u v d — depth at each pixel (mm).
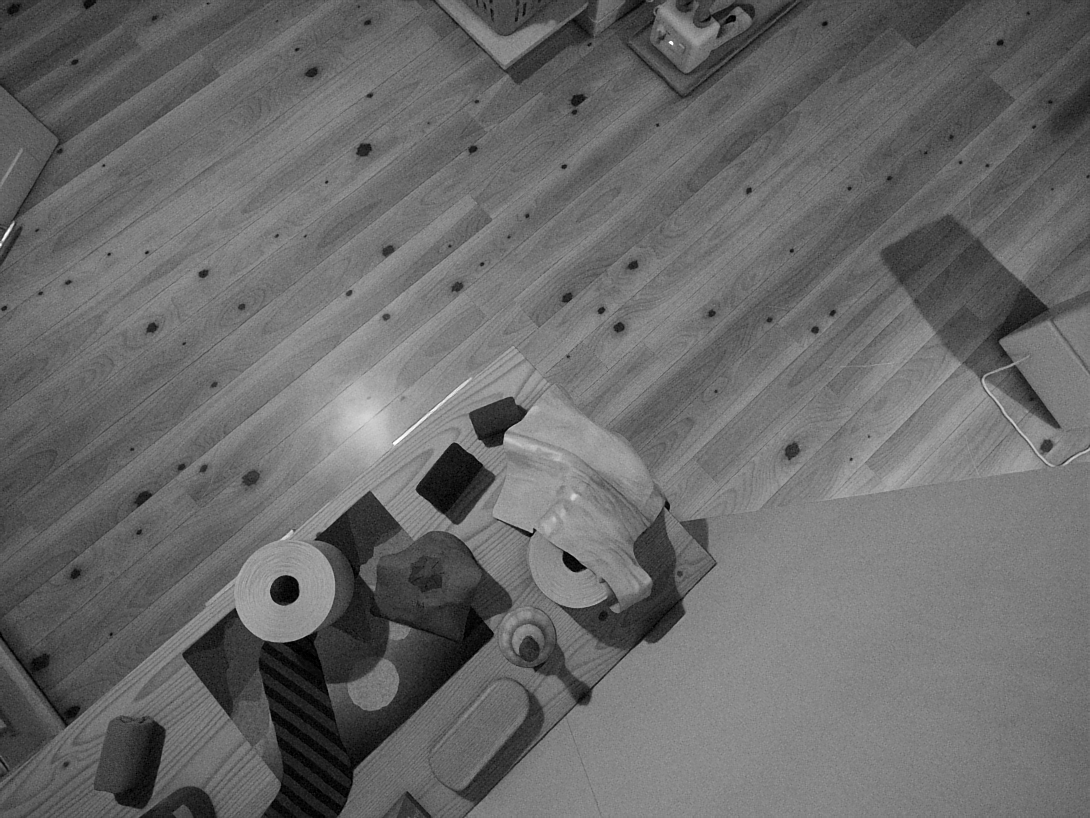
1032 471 524
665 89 2093
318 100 2036
